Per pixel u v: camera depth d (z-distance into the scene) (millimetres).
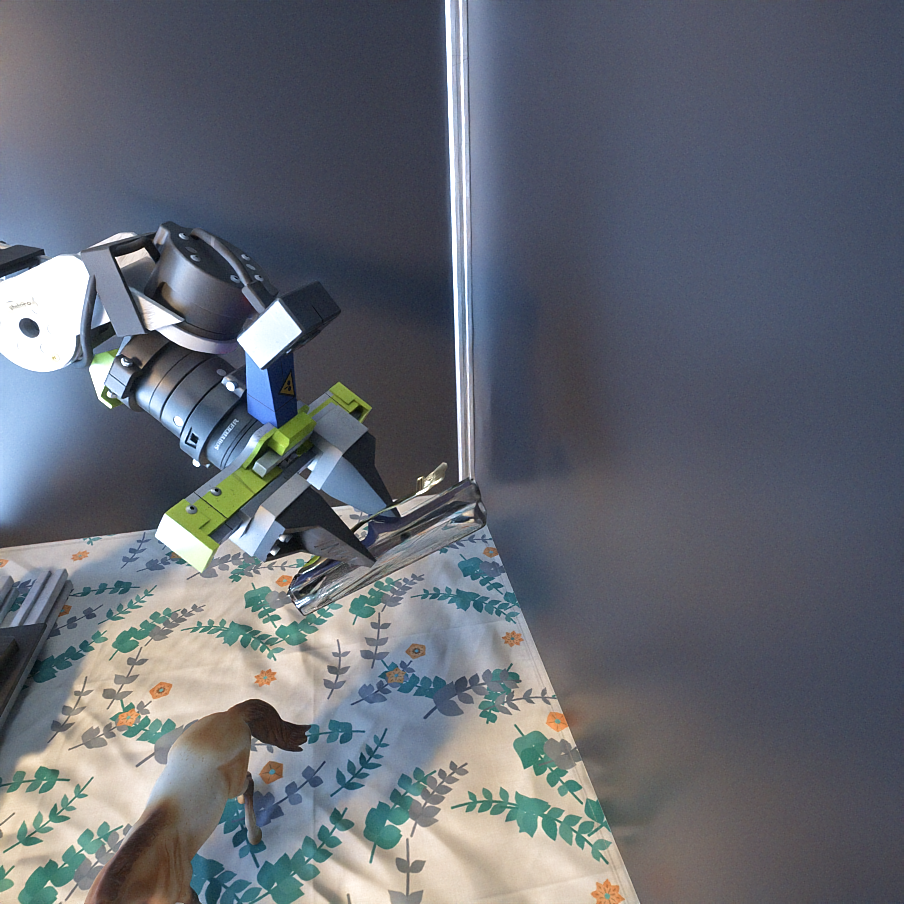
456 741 573
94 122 650
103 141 659
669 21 286
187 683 641
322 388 831
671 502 339
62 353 367
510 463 690
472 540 838
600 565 454
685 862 369
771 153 231
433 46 673
